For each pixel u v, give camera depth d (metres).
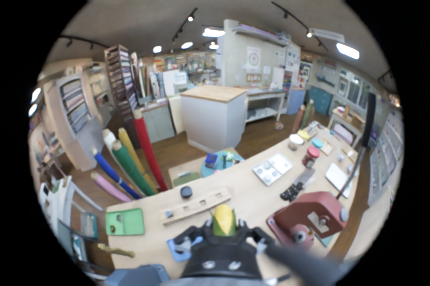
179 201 0.421
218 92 1.519
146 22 1.239
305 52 3.224
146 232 0.295
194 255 0.072
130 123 1.706
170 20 1.508
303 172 0.492
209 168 1.013
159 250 0.247
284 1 0.579
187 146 2.077
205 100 1.392
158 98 2.315
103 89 3.704
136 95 2.081
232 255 0.064
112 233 0.237
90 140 1.549
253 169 0.525
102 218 0.821
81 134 1.240
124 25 0.944
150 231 0.302
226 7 1.156
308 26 1.046
